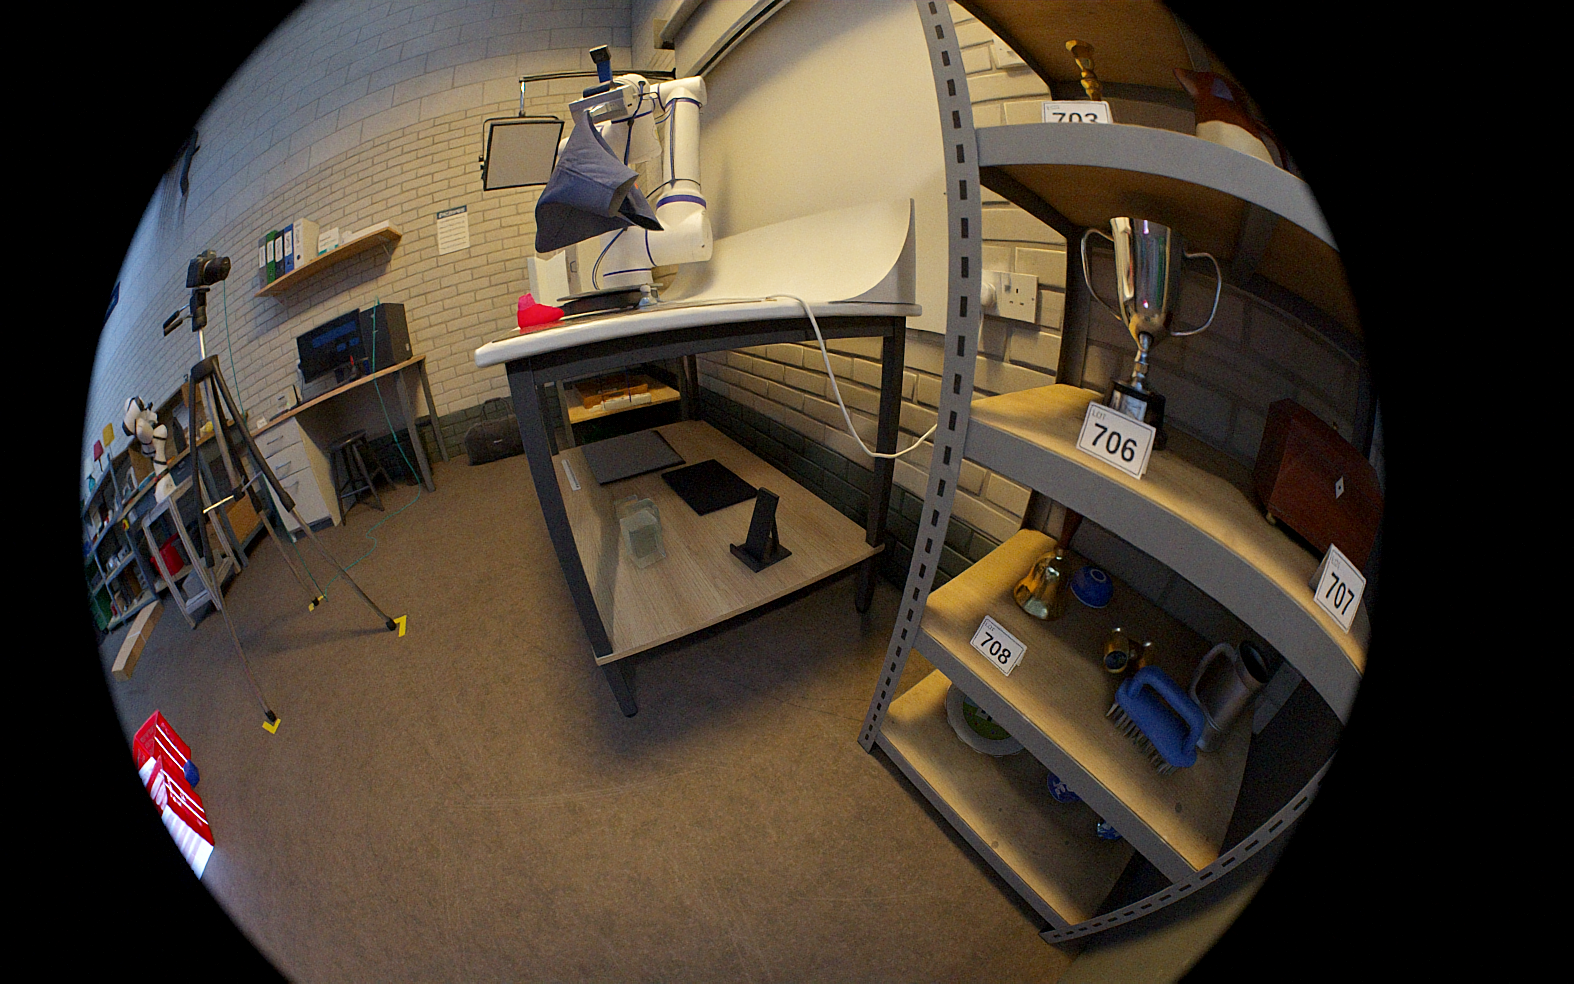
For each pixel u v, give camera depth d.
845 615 1.016
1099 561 0.520
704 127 1.208
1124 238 0.215
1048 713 0.325
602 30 1.368
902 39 0.414
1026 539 0.614
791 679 0.854
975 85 0.380
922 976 0.251
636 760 0.687
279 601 0.988
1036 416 0.348
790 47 0.662
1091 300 0.421
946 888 0.390
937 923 0.336
